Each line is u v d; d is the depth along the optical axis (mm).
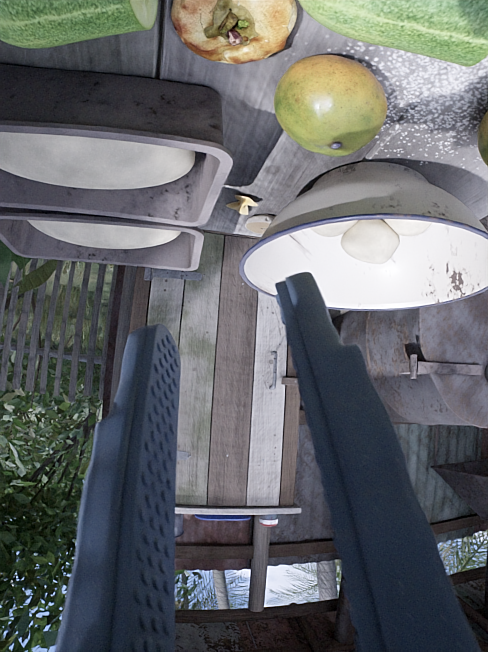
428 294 487
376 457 59
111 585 55
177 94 259
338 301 538
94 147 261
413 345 1068
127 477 74
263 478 1239
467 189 376
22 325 1831
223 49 217
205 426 1233
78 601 54
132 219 376
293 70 221
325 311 94
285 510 1215
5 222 396
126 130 231
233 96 284
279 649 1497
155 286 1281
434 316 1047
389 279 514
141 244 435
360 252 396
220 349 1289
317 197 322
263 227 502
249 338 1318
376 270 517
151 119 246
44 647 6650
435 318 1047
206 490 1194
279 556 1763
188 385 1246
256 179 411
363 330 1372
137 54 236
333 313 1649
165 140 239
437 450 2111
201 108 260
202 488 1193
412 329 1072
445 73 229
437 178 366
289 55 236
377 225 379
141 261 489
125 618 51
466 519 2023
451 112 266
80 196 338
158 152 281
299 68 217
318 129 230
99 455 81
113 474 75
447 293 463
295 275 107
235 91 278
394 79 243
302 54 234
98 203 343
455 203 297
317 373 78
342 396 71
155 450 85
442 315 1055
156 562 65
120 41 222
